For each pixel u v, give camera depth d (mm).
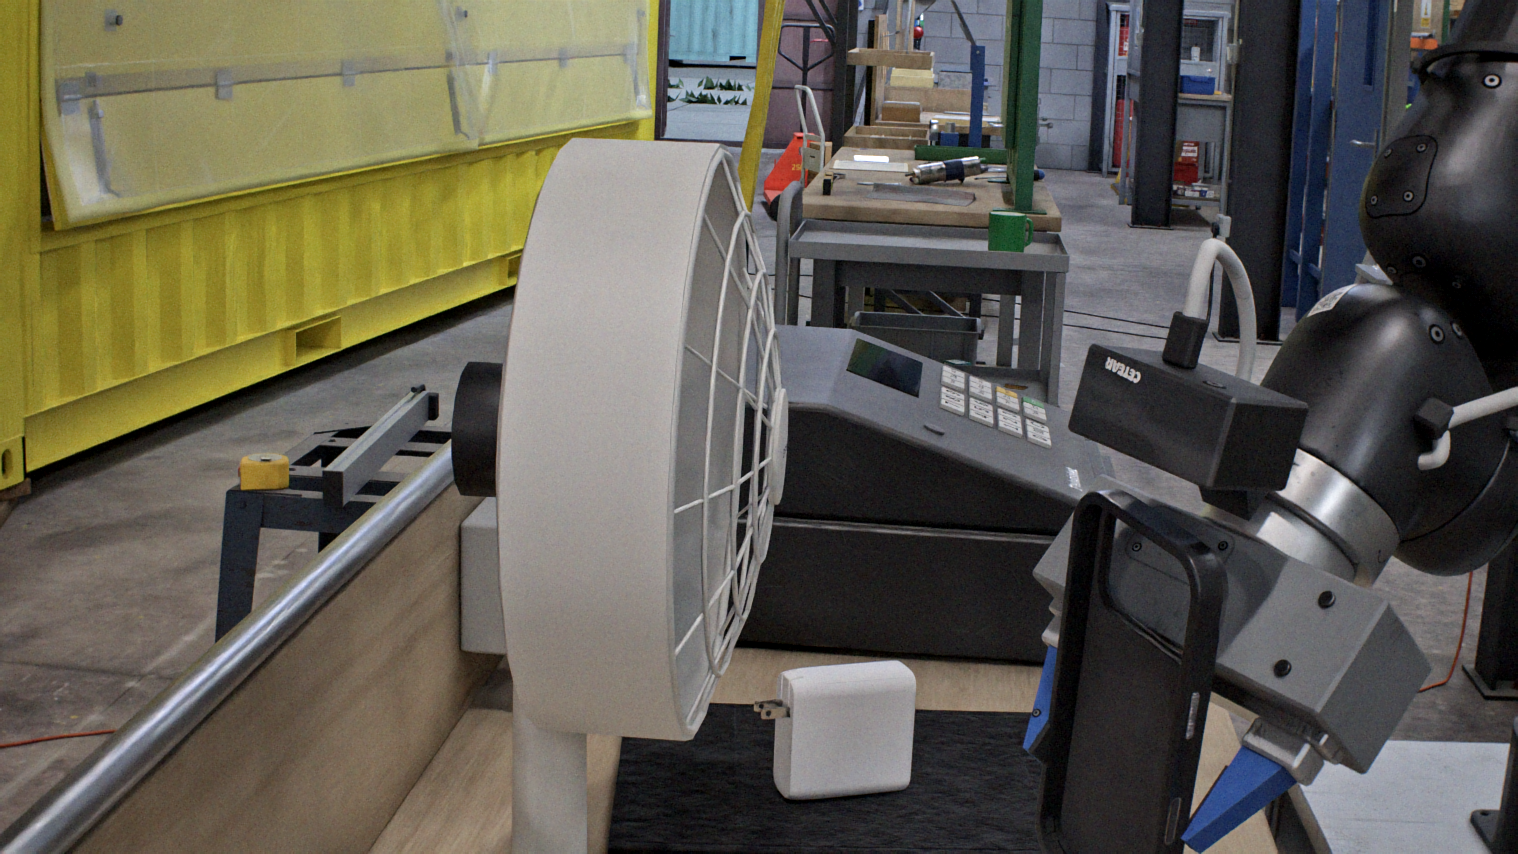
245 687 845
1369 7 6229
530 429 747
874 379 1529
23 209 4870
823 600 1407
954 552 1391
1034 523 1393
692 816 1114
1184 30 17139
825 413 1391
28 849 626
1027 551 1386
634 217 779
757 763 1197
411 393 3724
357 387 6776
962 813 1132
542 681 792
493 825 1098
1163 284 10236
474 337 7837
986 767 1204
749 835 1091
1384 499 708
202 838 795
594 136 9474
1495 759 1187
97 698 3712
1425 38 8264
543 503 749
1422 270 755
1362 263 5733
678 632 961
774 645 1434
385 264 7293
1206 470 641
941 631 1404
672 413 745
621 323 753
